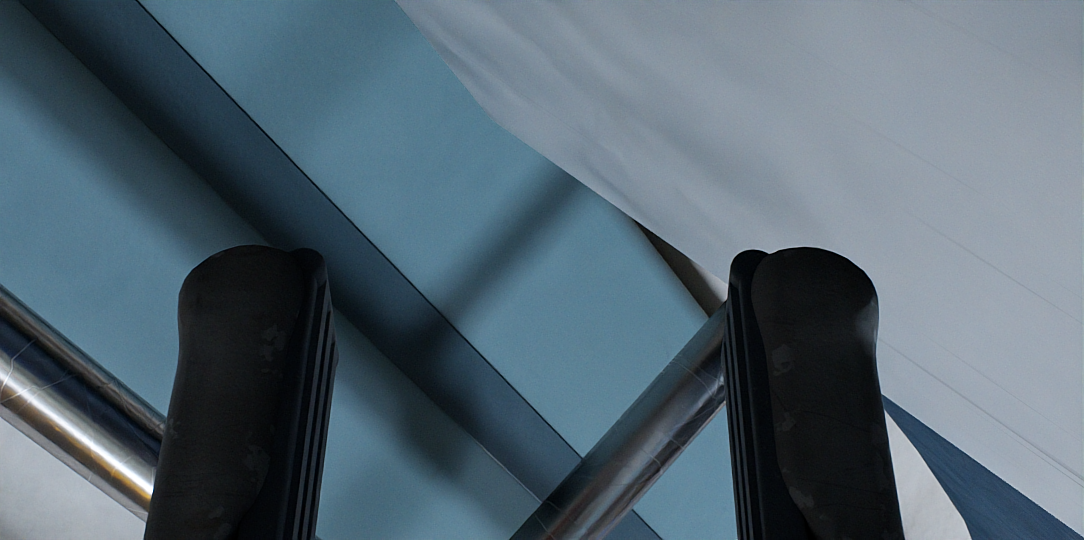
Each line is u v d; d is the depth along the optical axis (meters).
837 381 0.169
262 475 0.163
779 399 0.167
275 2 0.492
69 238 0.487
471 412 0.604
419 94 0.535
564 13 0.281
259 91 0.502
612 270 0.614
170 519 0.161
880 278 0.268
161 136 0.489
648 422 0.522
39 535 0.553
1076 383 0.236
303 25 0.501
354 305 0.555
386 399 0.581
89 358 0.404
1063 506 0.297
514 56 0.335
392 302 0.563
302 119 0.514
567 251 0.598
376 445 0.587
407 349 0.575
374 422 0.582
